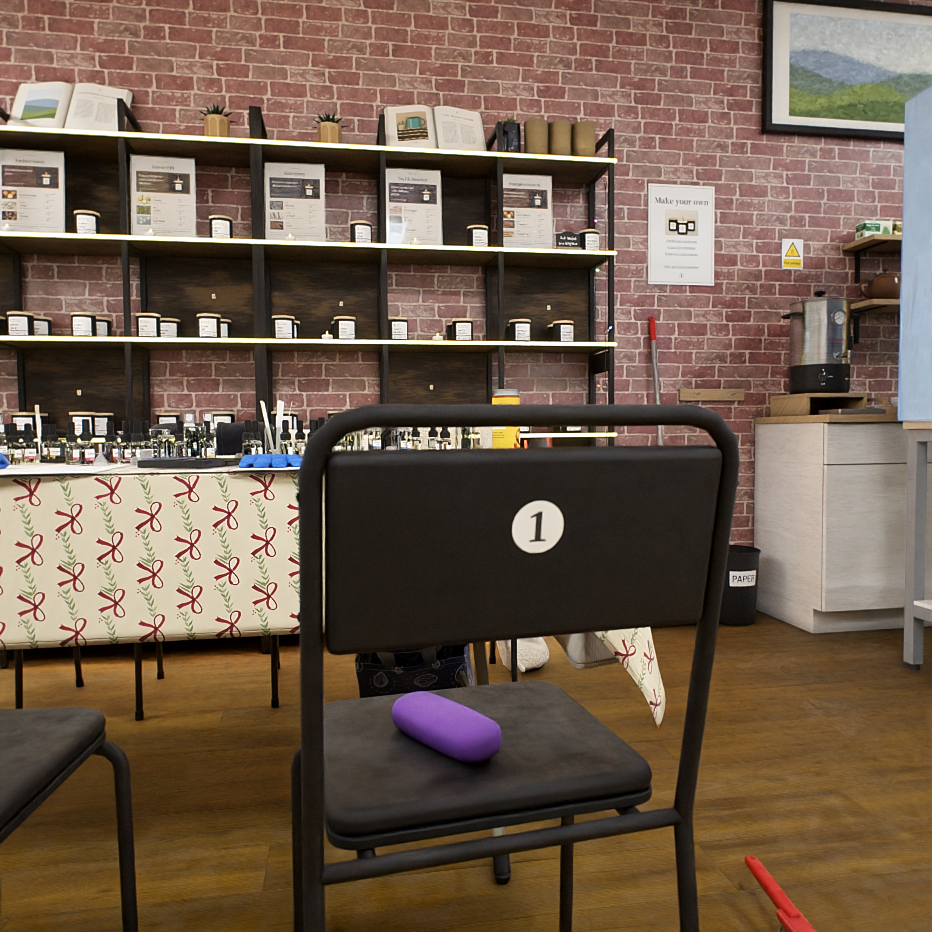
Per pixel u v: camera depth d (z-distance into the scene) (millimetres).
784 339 3209
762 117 3139
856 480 2761
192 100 2763
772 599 3099
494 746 758
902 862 1336
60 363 2708
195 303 2776
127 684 2335
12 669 2497
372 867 651
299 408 2880
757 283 3176
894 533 2798
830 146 3204
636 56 3041
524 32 2959
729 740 1868
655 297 3102
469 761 750
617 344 3084
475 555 598
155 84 2739
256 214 2572
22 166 2518
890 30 3211
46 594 1101
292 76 2819
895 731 1913
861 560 2780
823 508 2760
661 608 660
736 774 1683
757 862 1214
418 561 586
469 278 2968
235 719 2039
